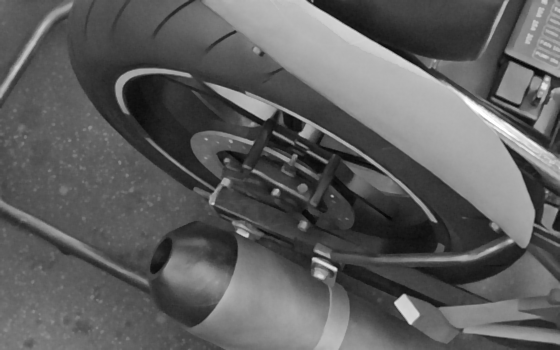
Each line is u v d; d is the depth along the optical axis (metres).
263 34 0.594
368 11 0.581
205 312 0.861
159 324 1.396
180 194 1.464
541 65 0.696
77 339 1.388
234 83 0.879
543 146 0.653
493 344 1.387
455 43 0.587
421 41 0.590
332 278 0.900
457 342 1.388
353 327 0.925
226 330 0.872
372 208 1.256
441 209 0.923
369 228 1.247
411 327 0.994
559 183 0.650
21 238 1.440
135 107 1.163
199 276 0.849
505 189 0.605
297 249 1.082
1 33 1.559
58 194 1.464
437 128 0.586
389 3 0.569
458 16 0.565
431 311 0.847
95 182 1.471
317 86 0.606
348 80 0.588
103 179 1.472
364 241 1.254
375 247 1.236
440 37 0.583
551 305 0.801
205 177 1.292
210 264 0.855
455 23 0.570
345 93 0.596
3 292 1.411
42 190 1.466
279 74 0.843
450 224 0.951
